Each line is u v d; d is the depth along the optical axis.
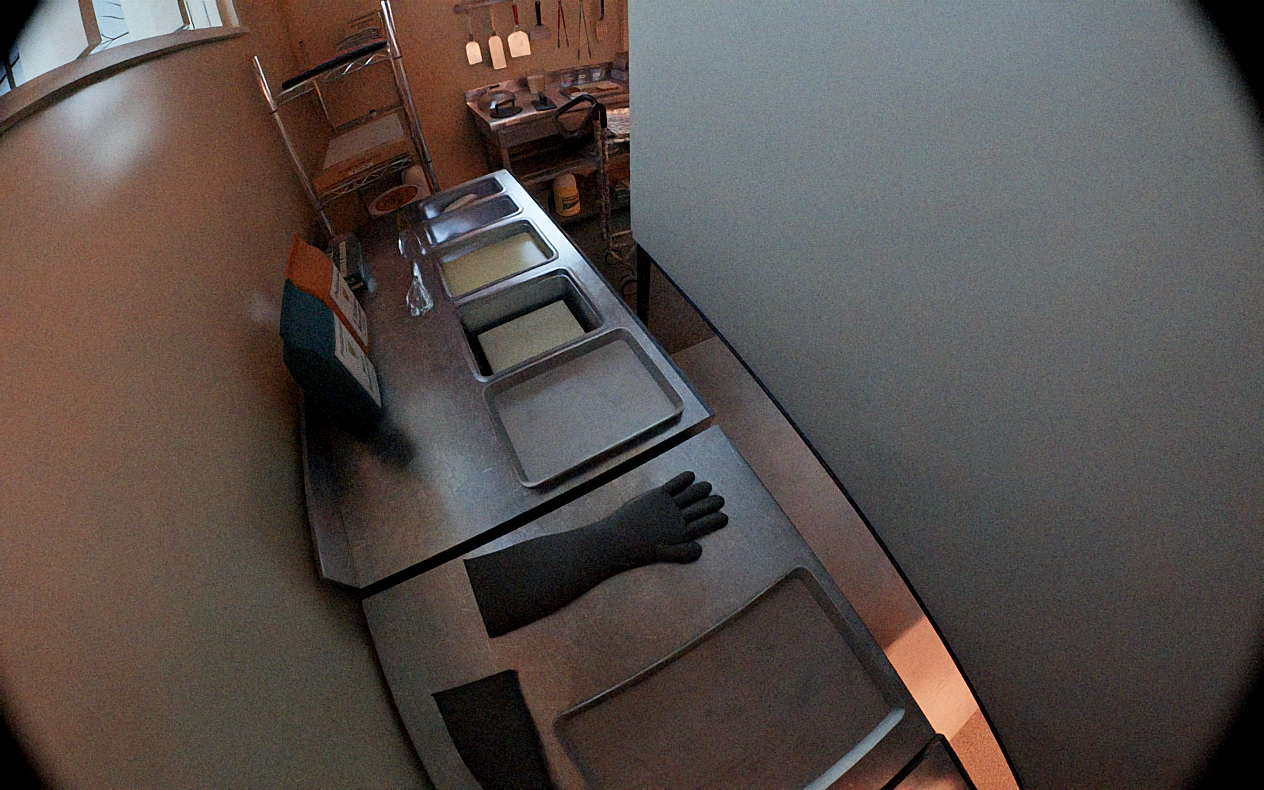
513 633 0.545
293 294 0.581
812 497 1.330
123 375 0.240
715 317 0.895
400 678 0.492
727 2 0.419
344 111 1.618
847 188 0.439
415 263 1.028
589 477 0.690
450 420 0.758
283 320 0.517
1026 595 0.340
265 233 0.749
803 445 1.446
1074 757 0.191
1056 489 0.288
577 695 0.493
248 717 0.226
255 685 0.267
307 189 1.023
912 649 0.992
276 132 0.910
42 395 0.109
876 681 0.464
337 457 0.711
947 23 0.204
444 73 1.770
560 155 2.285
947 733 0.791
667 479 0.685
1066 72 0.130
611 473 0.718
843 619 0.515
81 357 0.171
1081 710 0.212
